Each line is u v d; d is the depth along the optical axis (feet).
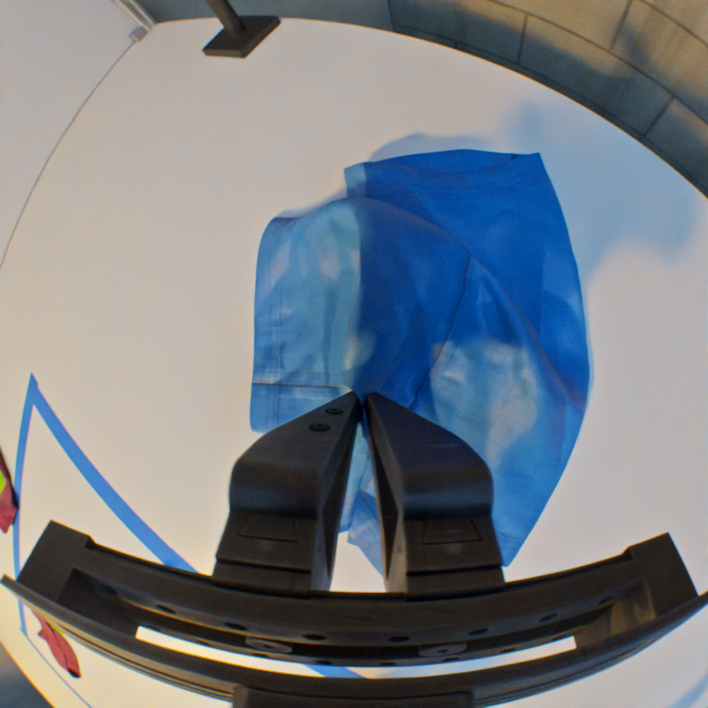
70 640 0.879
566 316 0.581
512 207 0.610
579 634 0.194
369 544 0.620
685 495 0.500
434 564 0.190
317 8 1.802
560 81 2.144
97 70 0.944
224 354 0.740
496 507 0.547
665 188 0.549
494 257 0.620
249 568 0.189
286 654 0.195
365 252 0.425
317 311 0.656
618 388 0.566
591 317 0.588
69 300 0.881
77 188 0.928
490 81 0.653
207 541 0.726
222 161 0.782
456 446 0.268
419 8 2.174
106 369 0.821
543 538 0.577
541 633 0.192
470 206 0.628
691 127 1.463
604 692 0.462
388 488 0.353
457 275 0.498
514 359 0.504
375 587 0.640
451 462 0.241
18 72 0.611
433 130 0.675
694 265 0.528
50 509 0.878
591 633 0.179
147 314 0.796
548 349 0.593
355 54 0.731
